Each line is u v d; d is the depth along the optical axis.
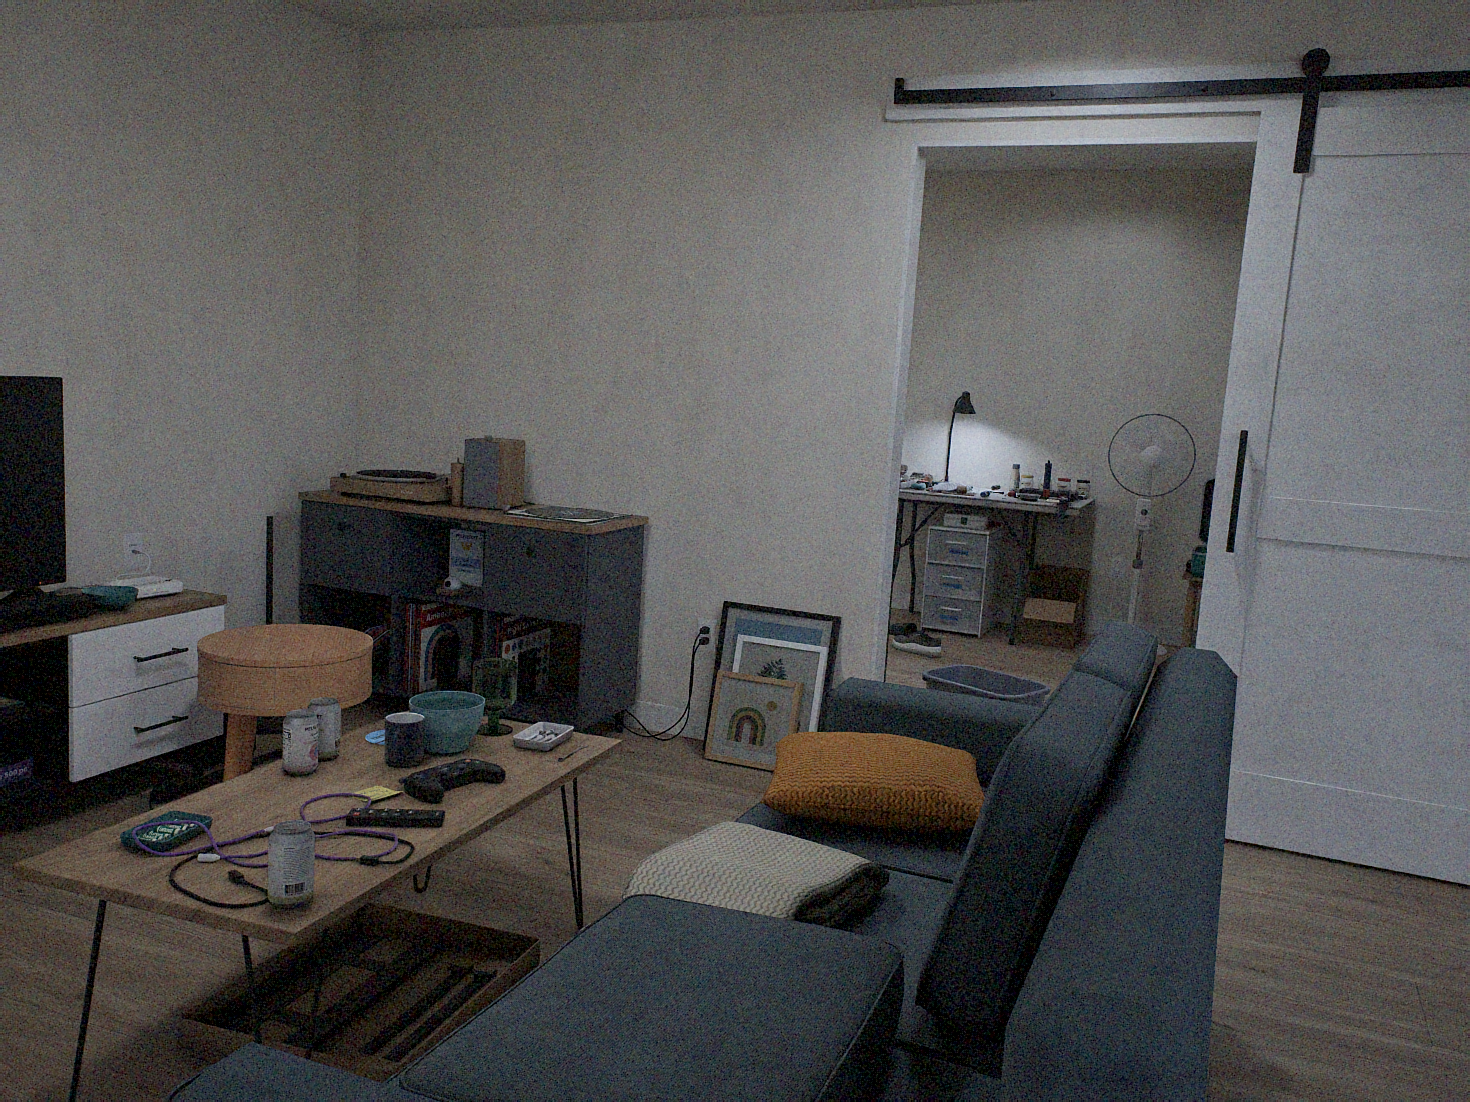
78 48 3.608
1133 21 3.650
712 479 4.314
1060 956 1.077
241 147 4.188
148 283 3.905
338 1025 2.432
